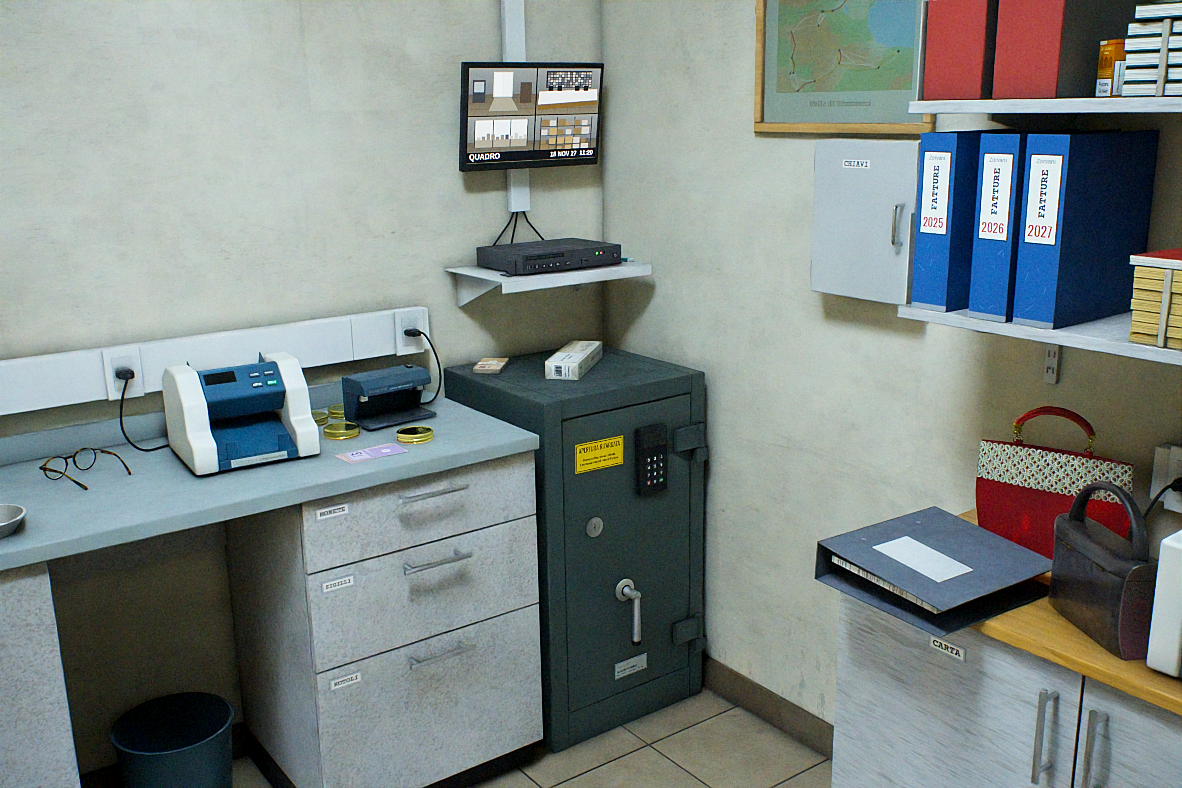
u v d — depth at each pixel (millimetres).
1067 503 2045
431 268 2993
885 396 2544
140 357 2543
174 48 2503
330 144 2760
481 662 2660
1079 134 1782
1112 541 1772
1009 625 1844
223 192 2629
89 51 2403
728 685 3165
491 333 3146
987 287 1926
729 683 3160
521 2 2969
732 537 3057
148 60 2476
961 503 2422
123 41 2438
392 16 2790
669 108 2979
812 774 2816
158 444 2584
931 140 1973
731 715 3093
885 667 2088
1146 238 1976
